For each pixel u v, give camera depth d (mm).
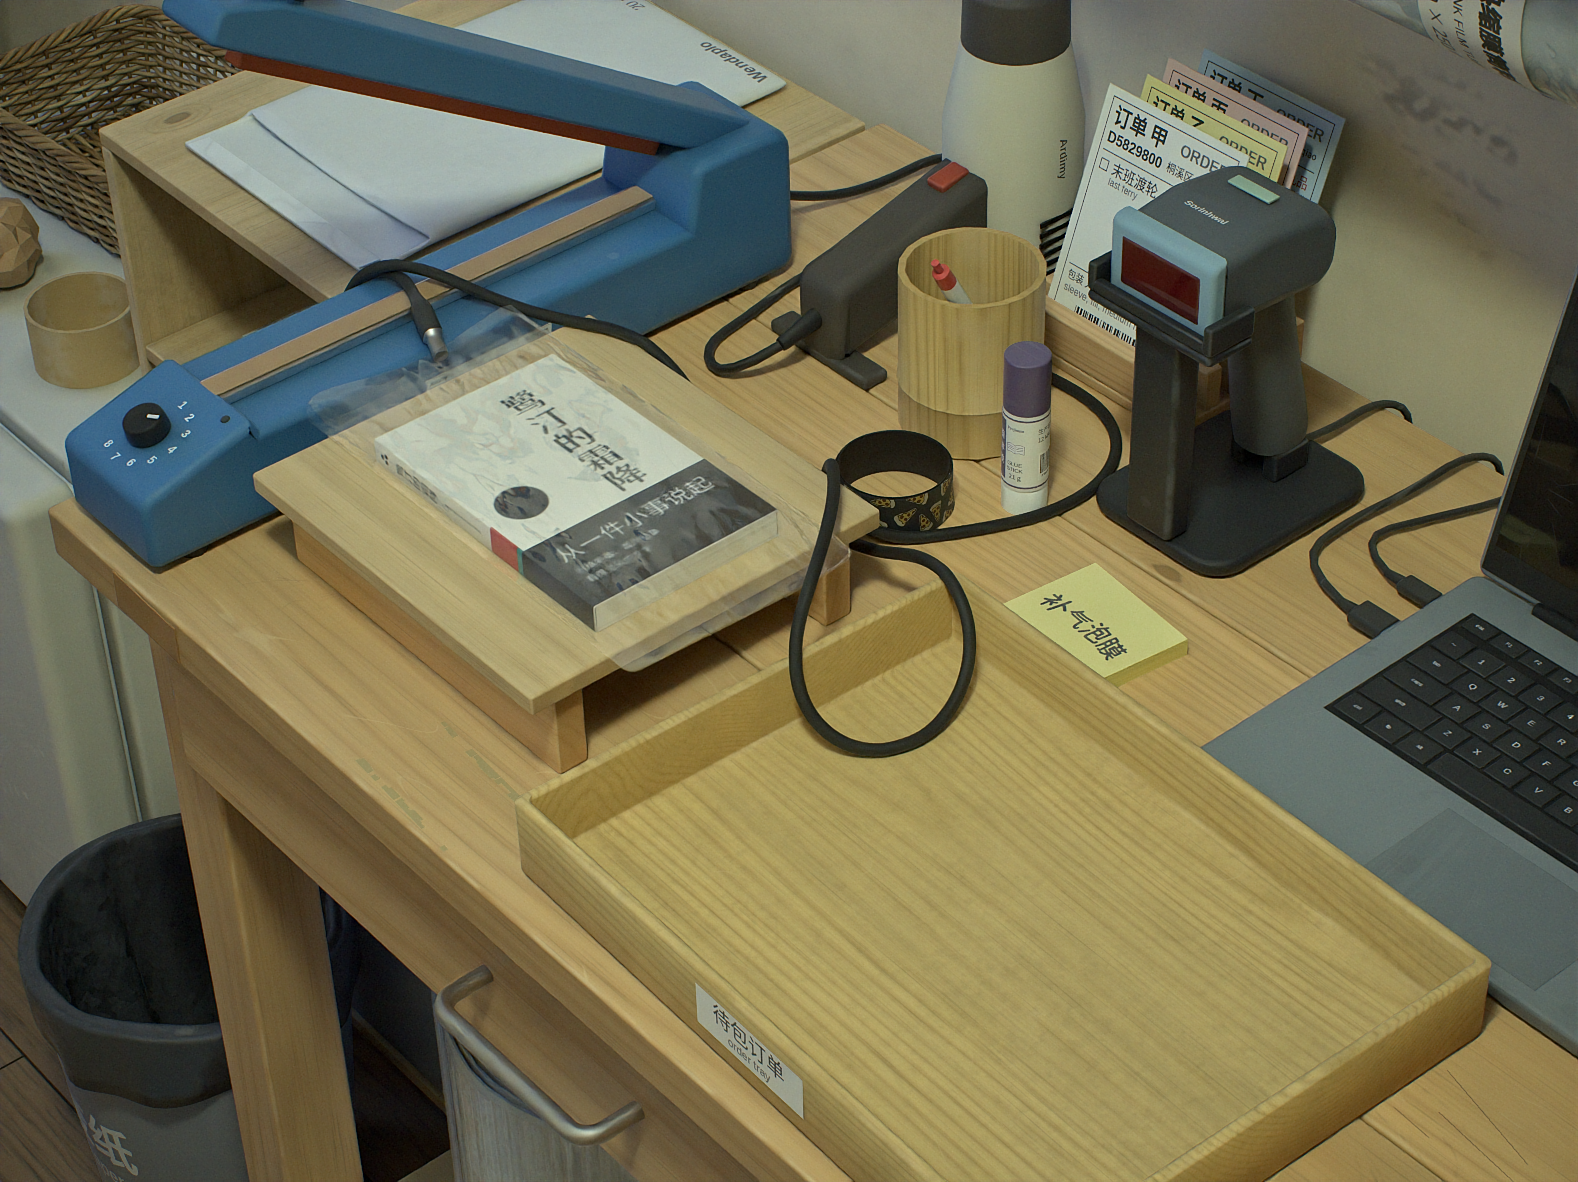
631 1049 1478
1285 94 1804
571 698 1574
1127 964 1479
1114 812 1558
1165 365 1645
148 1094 2187
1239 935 1492
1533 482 1646
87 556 1759
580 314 1837
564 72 1774
